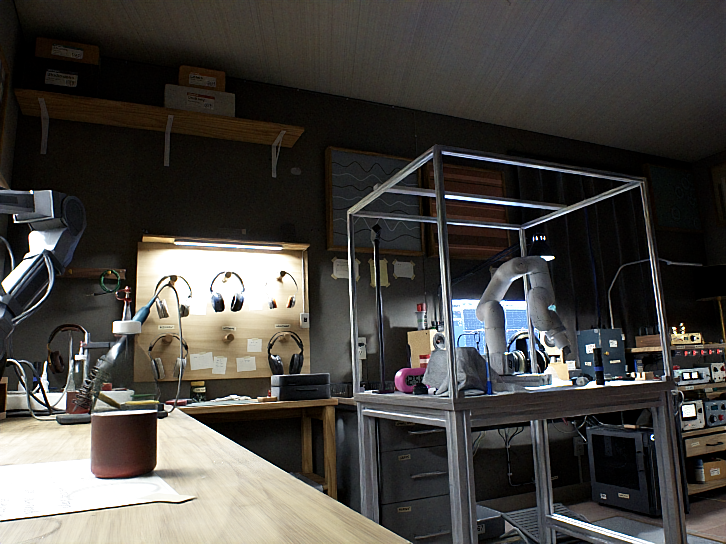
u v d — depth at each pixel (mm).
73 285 2399
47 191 897
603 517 2895
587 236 3681
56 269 917
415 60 2809
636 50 2768
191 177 2706
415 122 3328
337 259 2953
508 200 2143
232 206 2767
